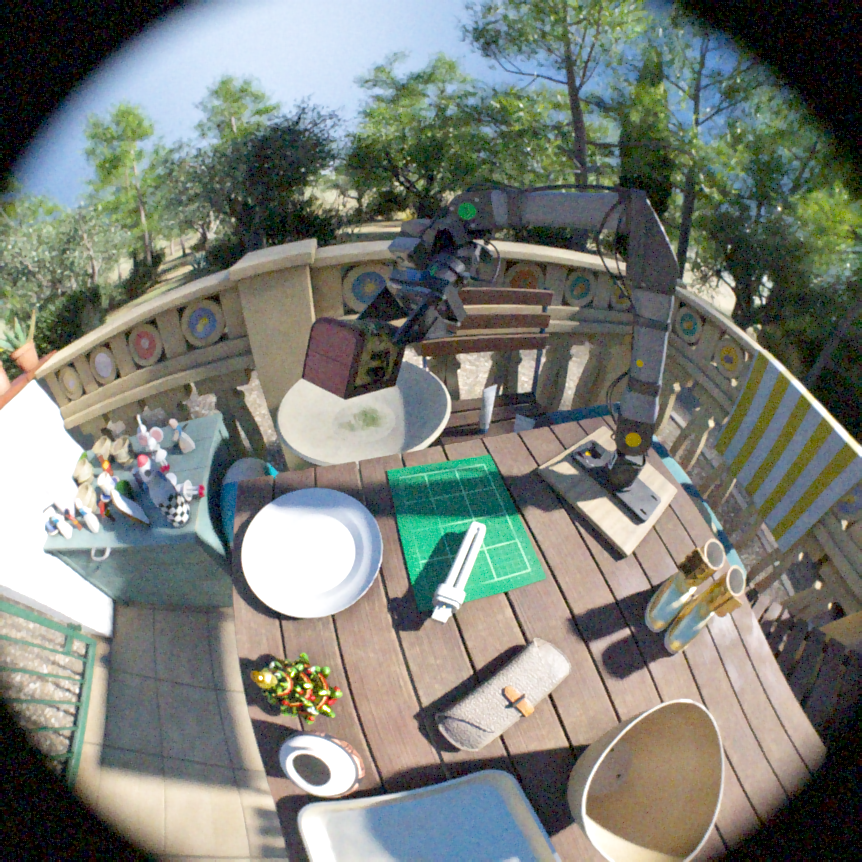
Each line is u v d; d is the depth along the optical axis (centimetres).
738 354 80.7
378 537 43.1
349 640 34.0
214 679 71.1
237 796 36.7
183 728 49.3
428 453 57.5
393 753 23.0
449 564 42.5
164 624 79.8
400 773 20.8
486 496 51.1
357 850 11.2
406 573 41.5
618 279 109.2
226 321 80.6
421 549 44.0
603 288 110.4
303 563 40.5
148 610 81.2
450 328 94.6
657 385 37.1
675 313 109.4
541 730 25.1
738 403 82.7
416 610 37.8
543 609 37.9
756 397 73.2
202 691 65.0
